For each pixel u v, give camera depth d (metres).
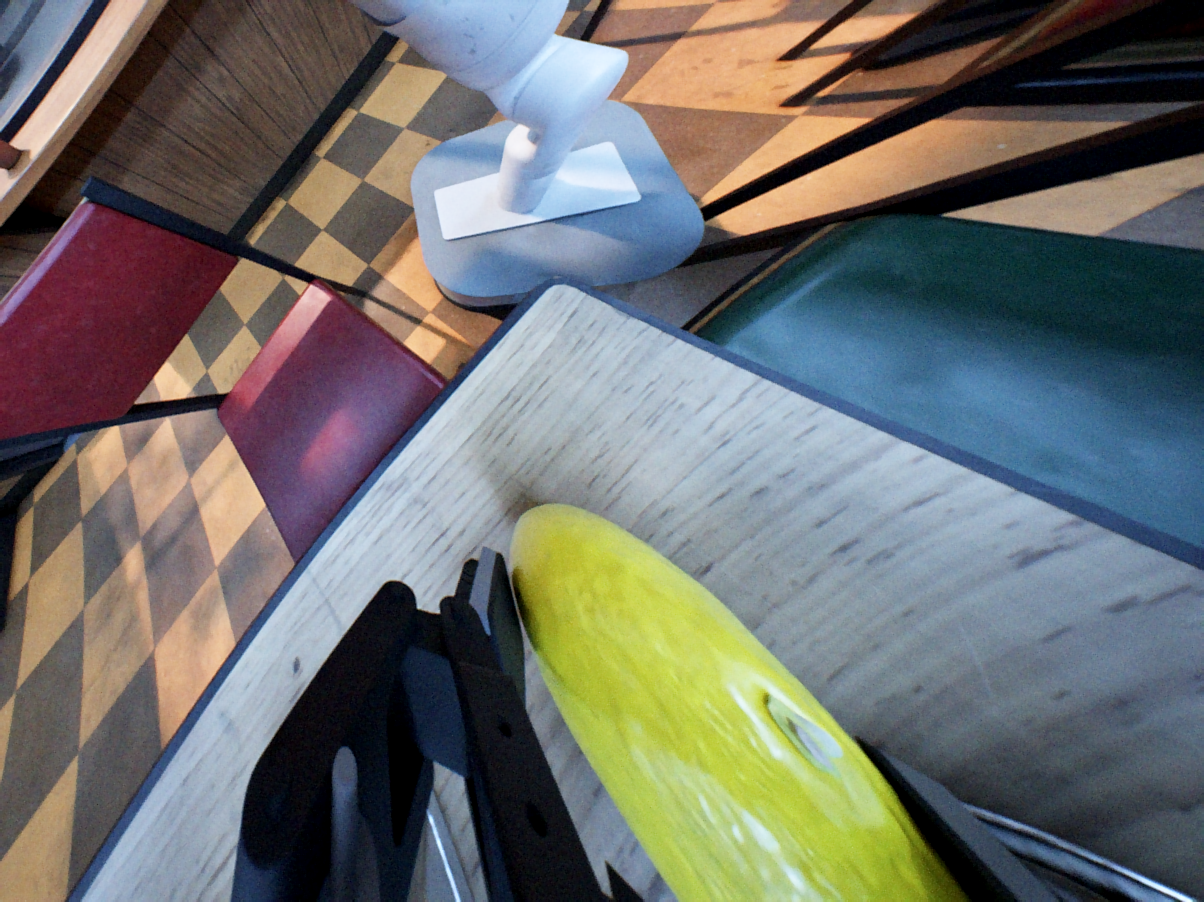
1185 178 0.547
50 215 0.848
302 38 1.032
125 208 0.320
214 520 1.013
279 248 1.277
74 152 0.808
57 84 0.728
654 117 0.793
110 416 0.437
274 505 0.474
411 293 0.938
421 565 0.153
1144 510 0.249
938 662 0.105
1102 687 0.100
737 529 0.119
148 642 0.992
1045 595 0.103
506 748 0.060
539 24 0.197
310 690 0.070
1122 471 0.253
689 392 0.130
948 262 0.291
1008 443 0.263
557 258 0.536
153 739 0.906
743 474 0.121
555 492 0.138
